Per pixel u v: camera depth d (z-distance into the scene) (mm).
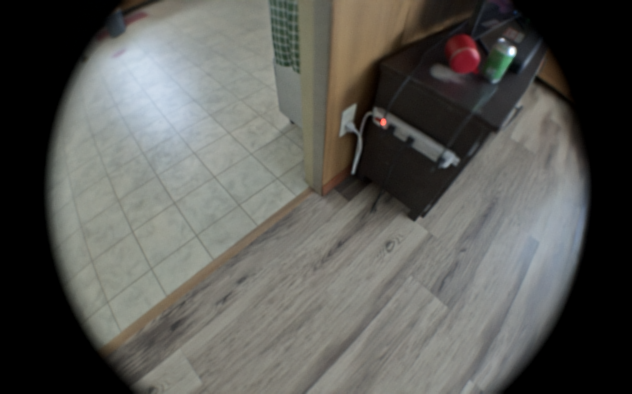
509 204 1138
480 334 813
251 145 1323
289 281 924
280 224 1059
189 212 1082
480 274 943
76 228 1010
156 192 1139
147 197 1121
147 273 918
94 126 1422
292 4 742
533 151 1362
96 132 1388
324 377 745
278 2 777
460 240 1029
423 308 872
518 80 707
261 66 1794
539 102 1688
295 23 789
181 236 1015
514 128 1476
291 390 721
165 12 2633
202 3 2744
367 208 1113
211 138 1350
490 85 672
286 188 1167
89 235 995
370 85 817
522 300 875
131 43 2143
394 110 796
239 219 1068
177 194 1135
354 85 747
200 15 2479
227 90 1613
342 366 765
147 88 1648
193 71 1764
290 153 1295
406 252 997
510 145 1380
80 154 1281
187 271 932
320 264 963
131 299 856
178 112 1482
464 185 1198
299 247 1001
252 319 844
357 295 899
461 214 1103
